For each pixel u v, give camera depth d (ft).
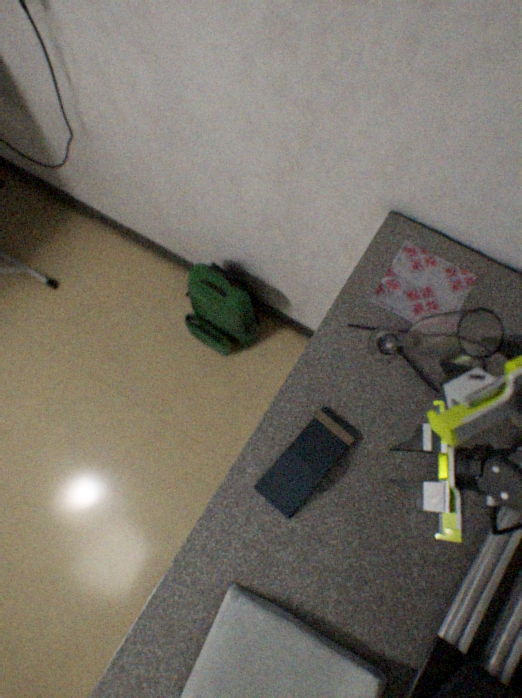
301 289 4.497
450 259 2.595
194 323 4.957
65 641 4.562
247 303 4.444
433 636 2.007
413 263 2.581
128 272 5.852
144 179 4.243
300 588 2.060
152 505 4.973
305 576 2.075
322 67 2.131
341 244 3.380
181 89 2.823
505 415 1.192
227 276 4.277
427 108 2.021
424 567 2.093
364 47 1.935
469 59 1.751
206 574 2.073
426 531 2.141
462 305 2.507
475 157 2.105
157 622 2.011
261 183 3.249
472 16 1.625
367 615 2.029
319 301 4.514
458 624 1.935
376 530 2.140
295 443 2.208
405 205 2.638
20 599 4.674
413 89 1.979
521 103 1.788
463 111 1.943
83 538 4.859
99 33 2.796
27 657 4.518
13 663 4.502
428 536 2.134
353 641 1.997
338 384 2.360
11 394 5.338
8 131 5.090
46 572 4.753
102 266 5.875
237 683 1.879
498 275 2.567
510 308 2.504
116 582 4.731
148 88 2.998
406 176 2.438
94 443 5.173
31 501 4.970
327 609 2.034
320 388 2.352
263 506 2.169
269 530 2.135
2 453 5.126
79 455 5.130
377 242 2.624
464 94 1.877
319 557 2.101
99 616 4.632
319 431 2.252
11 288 5.763
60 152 4.789
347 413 2.313
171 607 2.030
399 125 2.178
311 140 2.591
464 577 2.082
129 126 3.553
